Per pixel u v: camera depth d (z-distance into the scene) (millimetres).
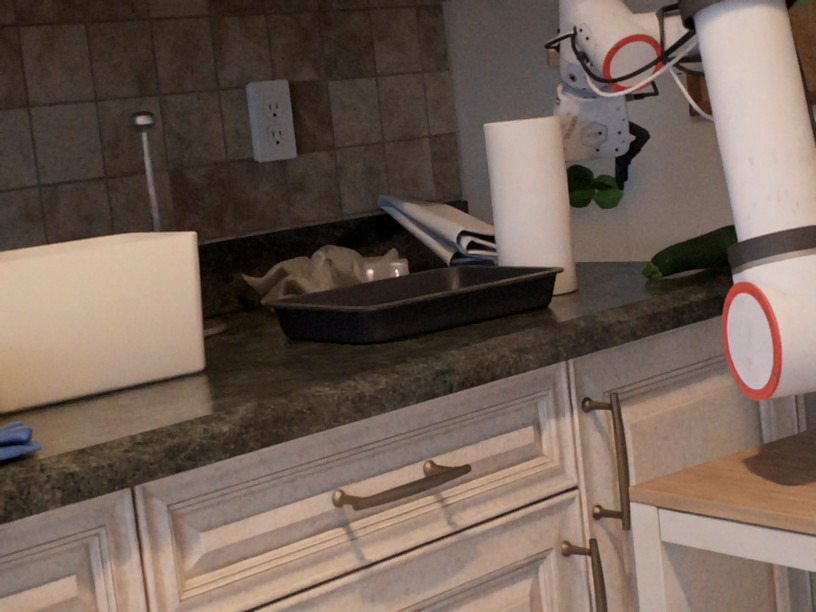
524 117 2722
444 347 1715
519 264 2051
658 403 1966
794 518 1488
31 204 2044
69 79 2081
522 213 2038
